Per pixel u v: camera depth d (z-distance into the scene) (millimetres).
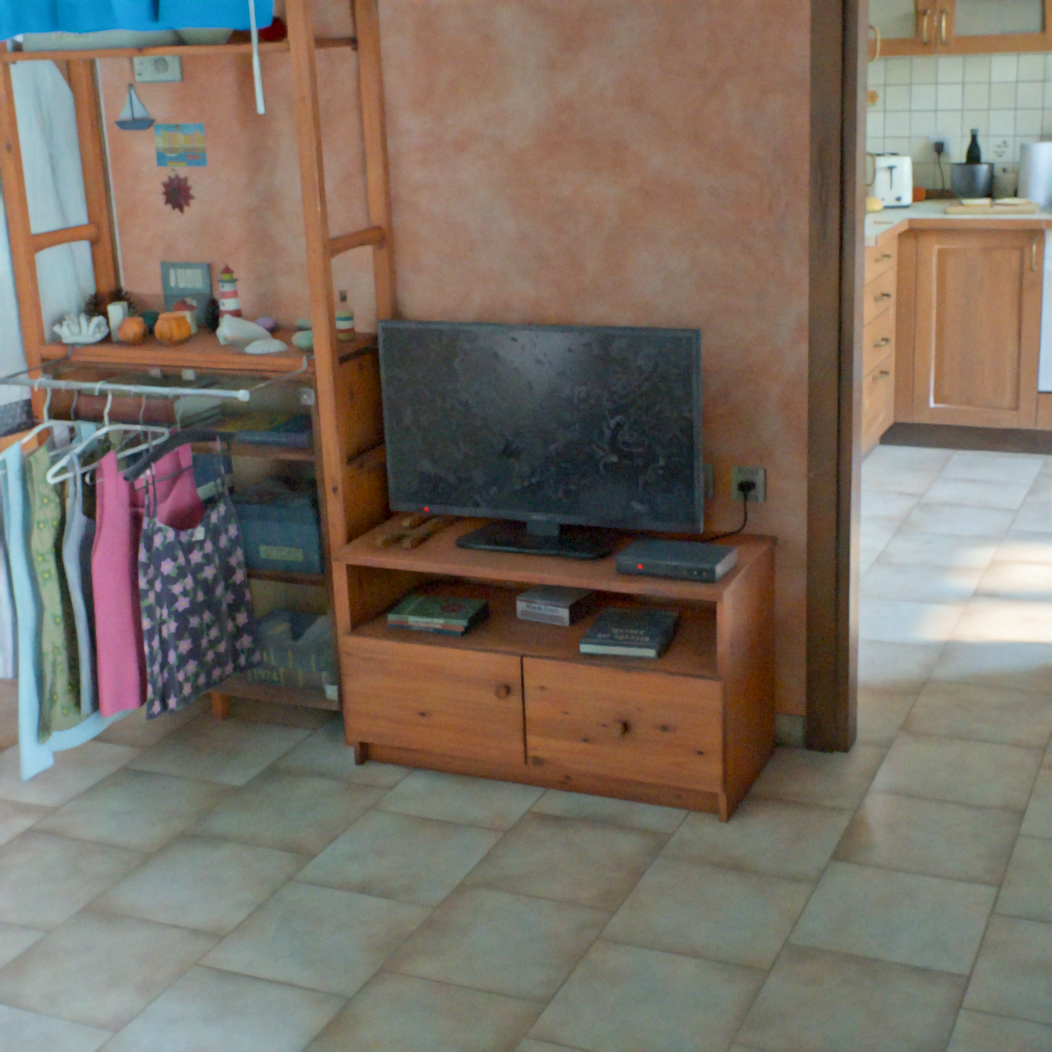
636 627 3619
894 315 6171
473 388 3630
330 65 3830
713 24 3452
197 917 3219
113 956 3096
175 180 4075
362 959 3050
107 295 4210
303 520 3878
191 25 3459
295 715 4142
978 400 6163
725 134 3507
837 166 3418
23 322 3976
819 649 3740
